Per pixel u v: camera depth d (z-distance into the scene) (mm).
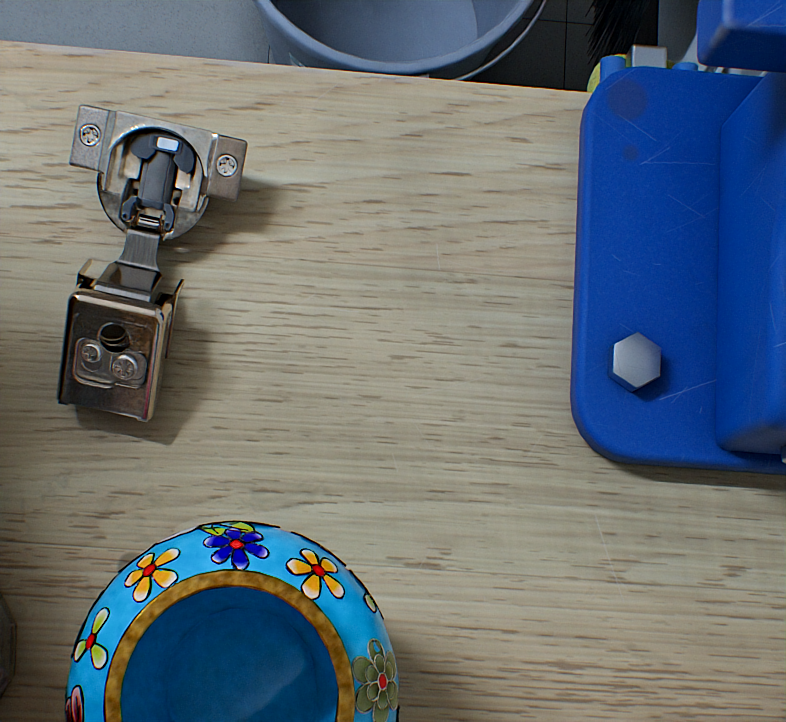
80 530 453
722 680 460
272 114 481
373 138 482
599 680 457
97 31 1420
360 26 1437
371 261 475
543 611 459
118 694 358
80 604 449
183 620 431
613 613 461
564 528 465
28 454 456
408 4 1445
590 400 458
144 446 459
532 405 471
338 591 376
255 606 439
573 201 484
